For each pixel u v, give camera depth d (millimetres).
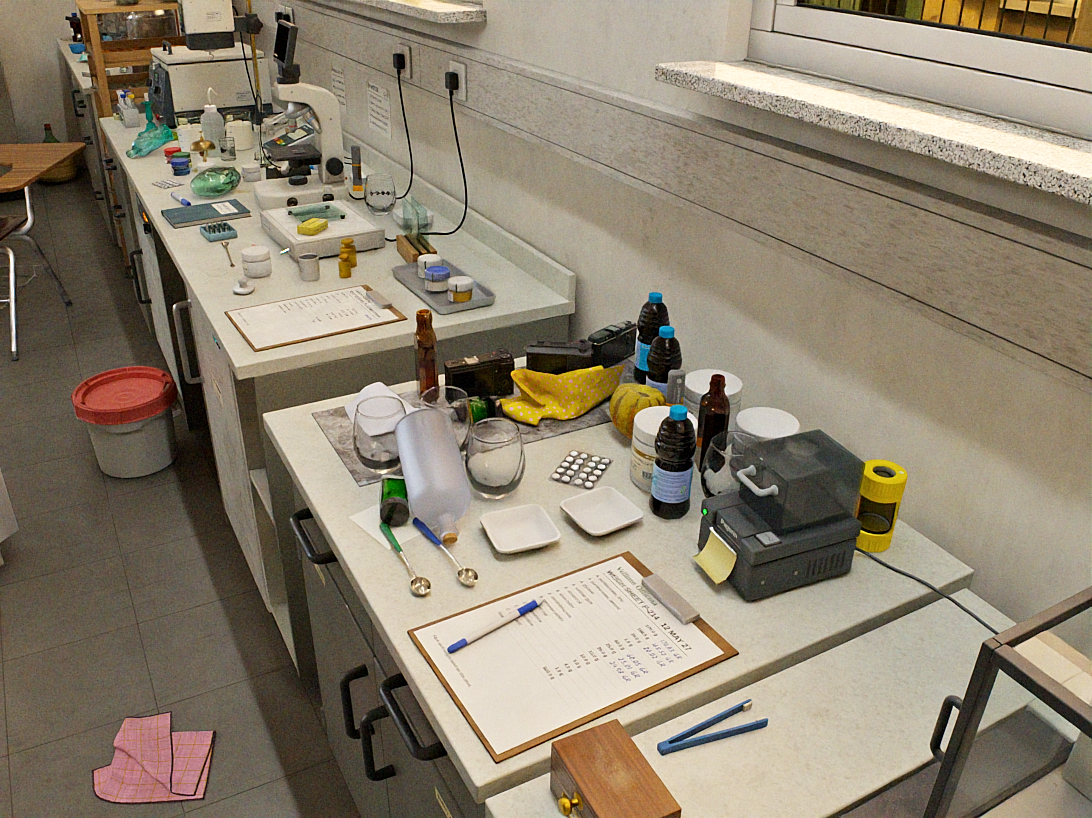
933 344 1232
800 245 1351
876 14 1257
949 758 703
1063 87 1047
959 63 1155
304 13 3285
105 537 2738
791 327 1473
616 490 1342
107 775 1981
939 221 1127
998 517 1197
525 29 2010
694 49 1530
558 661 1061
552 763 887
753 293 1537
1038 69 1063
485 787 920
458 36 2313
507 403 1569
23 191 5836
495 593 1172
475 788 918
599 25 1758
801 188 1323
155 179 2881
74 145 4046
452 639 1090
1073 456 1081
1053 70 1047
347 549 1246
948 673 1055
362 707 1514
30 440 3221
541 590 1171
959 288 1123
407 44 2499
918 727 984
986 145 981
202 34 3195
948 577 1210
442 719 988
